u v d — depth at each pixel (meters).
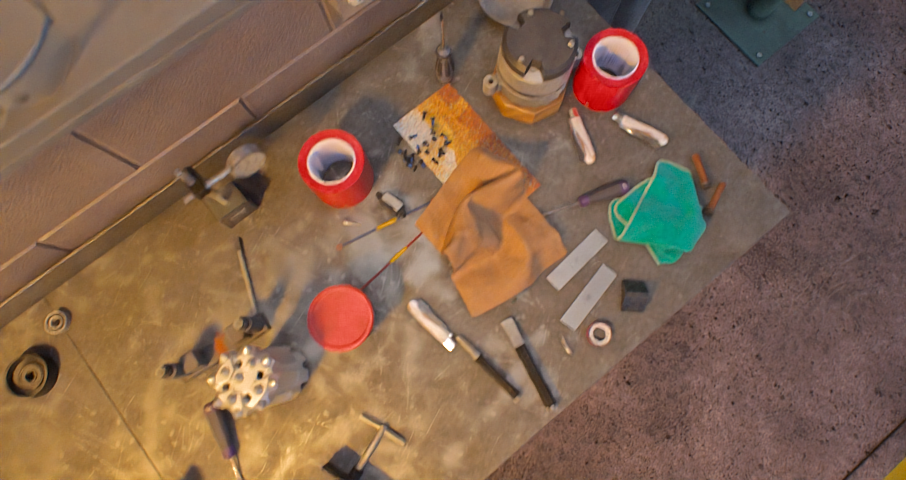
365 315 0.865
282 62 0.894
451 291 0.949
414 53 1.043
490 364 0.914
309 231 0.973
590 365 0.921
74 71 0.458
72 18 0.468
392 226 0.974
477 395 0.913
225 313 0.944
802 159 1.934
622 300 0.931
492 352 0.927
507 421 0.904
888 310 1.822
